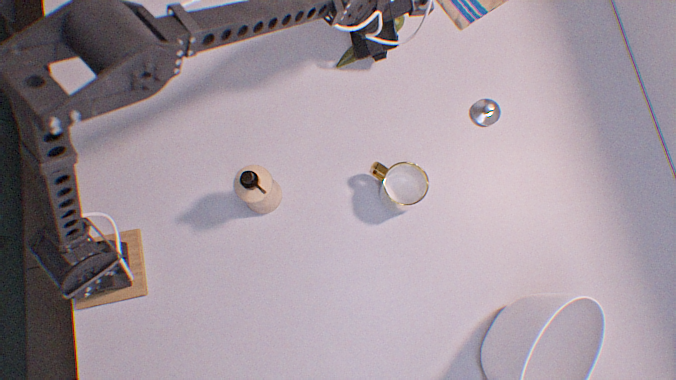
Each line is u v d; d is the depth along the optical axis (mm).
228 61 914
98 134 881
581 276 834
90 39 400
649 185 868
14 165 1761
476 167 873
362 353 804
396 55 919
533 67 915
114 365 798
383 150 879
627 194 865
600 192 865
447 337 811
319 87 904
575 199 862
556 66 916
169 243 840
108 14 406
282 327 812
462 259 838
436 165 873
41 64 402
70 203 582
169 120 888
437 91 904
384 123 890
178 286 825
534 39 927
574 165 875
